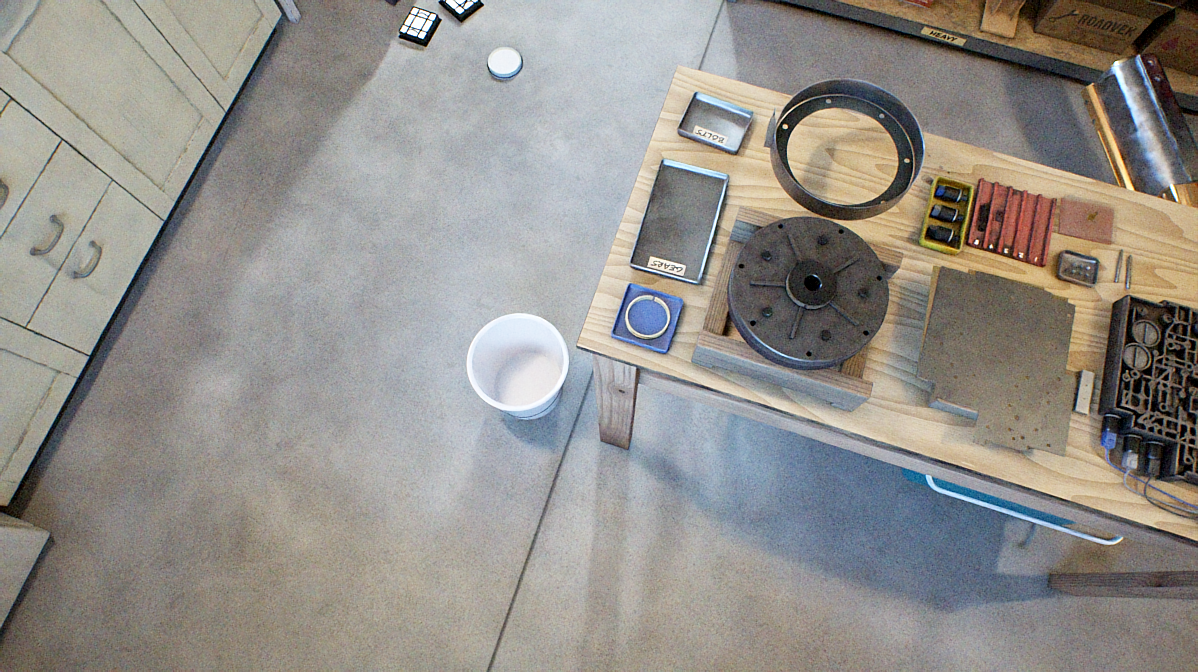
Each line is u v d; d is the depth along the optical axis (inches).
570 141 98.15
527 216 94.92
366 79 101.26
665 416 87.10
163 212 89.77
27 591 81.63
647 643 79.74
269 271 92.89
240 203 95.75
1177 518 48.67
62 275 78.33
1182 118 80.89
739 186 56.14
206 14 87.04
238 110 99.94
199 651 79.72
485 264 92.98
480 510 84.02
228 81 93.69
